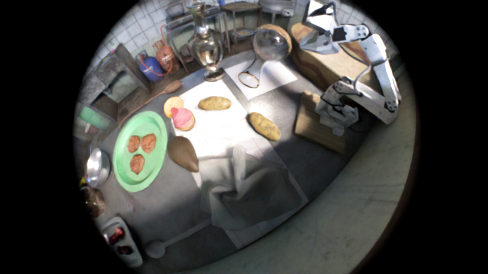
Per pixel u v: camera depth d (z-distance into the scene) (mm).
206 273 162
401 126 156
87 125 1054
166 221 233
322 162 285
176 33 1284
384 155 160
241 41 1877
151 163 283
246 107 341
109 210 220
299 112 319
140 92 1510
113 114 1276
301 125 304
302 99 334
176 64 1517
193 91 367
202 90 367
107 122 1271
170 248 206
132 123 311
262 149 298
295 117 330
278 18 1699
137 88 1555
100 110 981
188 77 395
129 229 210
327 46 160
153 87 1522
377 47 85
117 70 834
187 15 918
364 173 182
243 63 411
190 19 978
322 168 279
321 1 860
